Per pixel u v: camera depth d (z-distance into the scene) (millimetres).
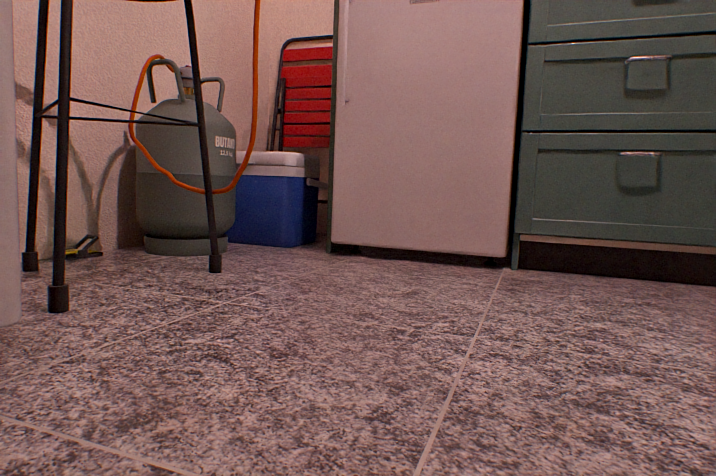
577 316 913
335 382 565
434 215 1443
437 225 1442
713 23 1186
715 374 638
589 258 1380
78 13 1346
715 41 1188
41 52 1066
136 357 619
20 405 480
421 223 1459
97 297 915
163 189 1389
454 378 591
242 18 2064
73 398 499
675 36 1271
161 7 1631
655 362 676
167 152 1377
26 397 497
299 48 2229
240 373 581
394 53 1448
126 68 1513
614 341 765
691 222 1240
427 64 1416
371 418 481
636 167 1274
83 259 1320
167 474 377
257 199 1730
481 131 1376
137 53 1549
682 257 1299
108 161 1474
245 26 2089
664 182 1254
